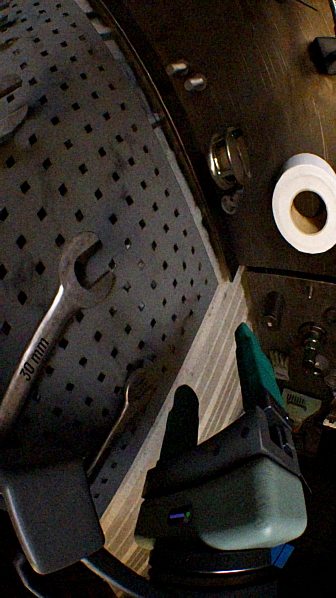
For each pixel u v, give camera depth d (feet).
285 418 0.262
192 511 0.193
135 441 1.035
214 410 2.214
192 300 1.292
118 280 0.863
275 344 2.513
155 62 0.784
